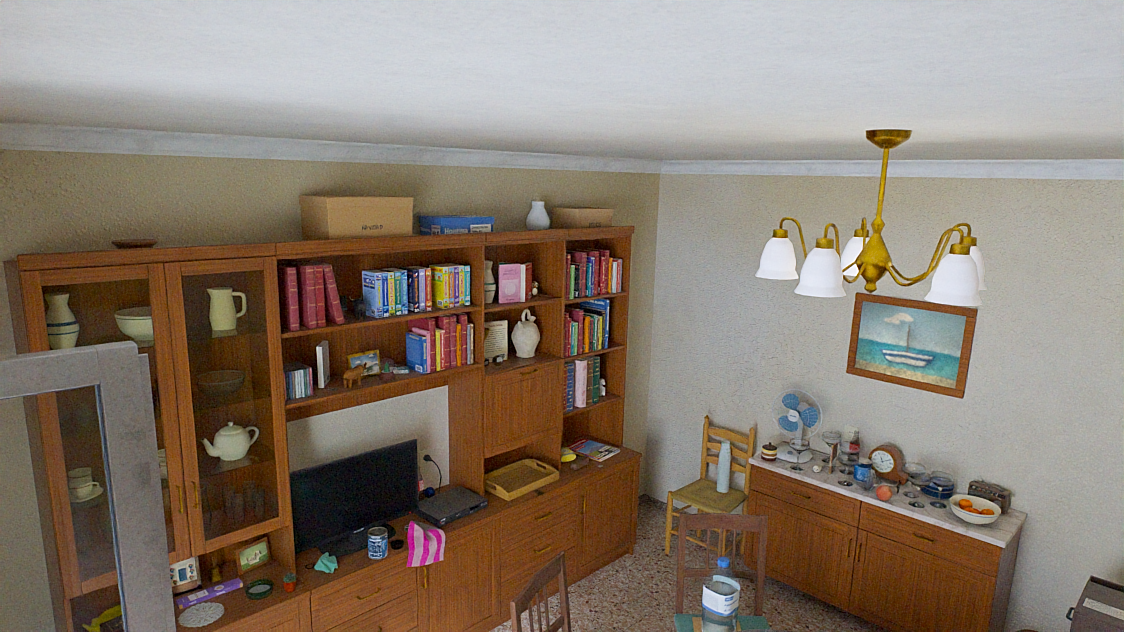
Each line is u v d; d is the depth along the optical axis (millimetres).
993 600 3302
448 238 3256
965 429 3659
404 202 3121
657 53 775
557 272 3905
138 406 1263
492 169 3781
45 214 2421
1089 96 1043
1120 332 3150
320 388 3082
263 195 2938
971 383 3610
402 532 3364
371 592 3108
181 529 2608
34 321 2186
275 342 2749
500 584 3707
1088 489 3312
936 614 3479
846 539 3770
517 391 3742
